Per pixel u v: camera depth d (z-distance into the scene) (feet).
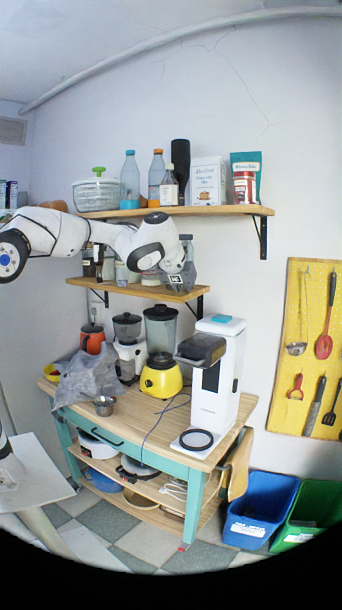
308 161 3.042
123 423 3.076
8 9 2.187
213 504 3.584
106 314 5.173
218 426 2.711
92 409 3.334
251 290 3.643
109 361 3.838
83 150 5.169
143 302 4.656
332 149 2.839
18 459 2.067
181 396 3.741
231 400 2.712
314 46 2.622
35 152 6.182
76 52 3.969
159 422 3.122
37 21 2.742
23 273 4.039
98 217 3.985
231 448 3.600
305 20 2.554
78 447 4.107
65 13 2.722
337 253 2.970
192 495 2.586
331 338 2.936
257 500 3.535
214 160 3.412
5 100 5.338
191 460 2.413
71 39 3.503
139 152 4.429
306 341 3.192
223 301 3.880
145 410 3.385
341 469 2.835
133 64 4.333
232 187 3.651
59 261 4.626
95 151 4.984
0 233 1.695
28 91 5.188
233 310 3.808
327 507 2.739
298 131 3.048
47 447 4.243
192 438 2.676
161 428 2.997
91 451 3.748
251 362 3.707
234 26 3.203
